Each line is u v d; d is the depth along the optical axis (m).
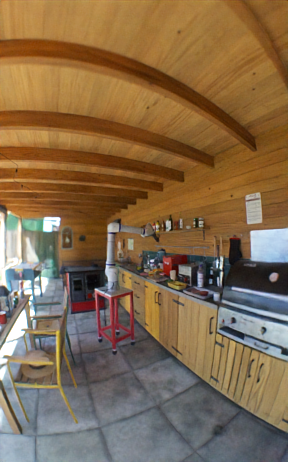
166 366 1.827
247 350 1.019
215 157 2.136
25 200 3.733
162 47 0.729
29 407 0.905
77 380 1.474
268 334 0.888
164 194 3.340
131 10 0.489
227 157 1.949
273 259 1.414
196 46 0.696
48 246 6.440
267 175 1.463
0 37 0.367
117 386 1.475
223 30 0.548
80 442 0.744
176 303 1.900
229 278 1.348
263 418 0.720
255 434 0.674
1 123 0.935
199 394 1.306
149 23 0.570
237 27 0.501
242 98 1.056
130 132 1.552
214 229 2.196
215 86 1.000
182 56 0.785
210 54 0.735
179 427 0.951
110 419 1.036
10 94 0.815
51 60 0.585
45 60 0.570
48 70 0.760
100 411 1.111
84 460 0.596
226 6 0.401
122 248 5.660
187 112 1.348
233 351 1.138
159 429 0.949
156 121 1.500
